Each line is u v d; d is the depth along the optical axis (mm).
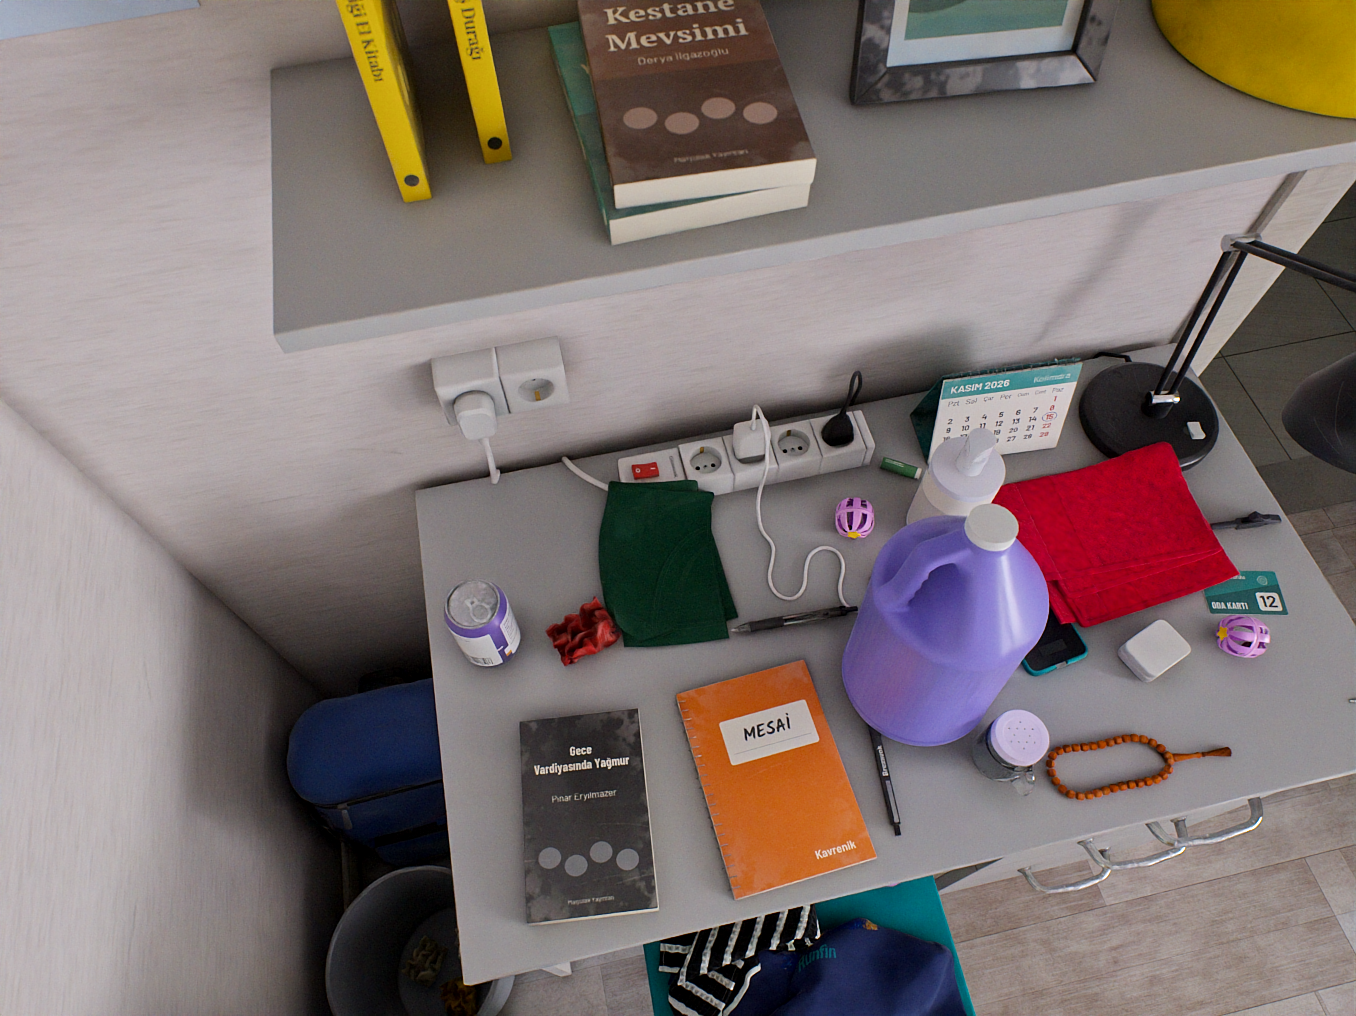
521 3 647
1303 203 1010
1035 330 1132
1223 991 1491
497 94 552
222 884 1111
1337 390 747
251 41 630
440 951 1534
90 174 688
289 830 1355
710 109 557
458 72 640
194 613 1183
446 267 550
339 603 1358
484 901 888
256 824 1243
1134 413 1115
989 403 1055
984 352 1150
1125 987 1497
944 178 577
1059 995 1494
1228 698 967
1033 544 1039
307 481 1080
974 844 902
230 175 714
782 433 1101
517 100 624
